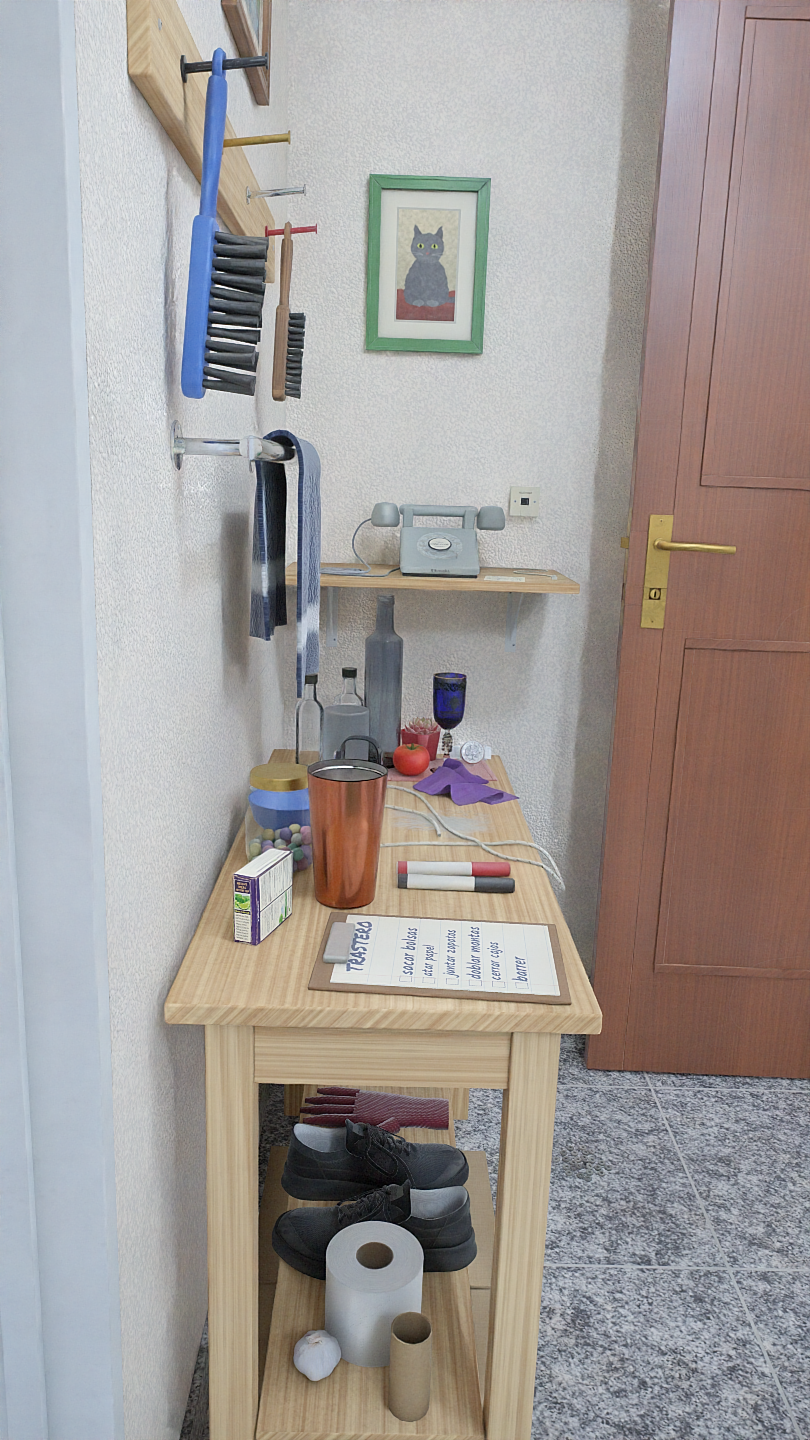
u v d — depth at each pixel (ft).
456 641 6.827
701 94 5.310
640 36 6.018
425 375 6.441
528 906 3.750
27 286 2.110
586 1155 5.783
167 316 3.018
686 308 5.546
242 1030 3.119
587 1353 4.472
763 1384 4.345
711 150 5.368
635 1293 4.812
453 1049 3.168
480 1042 3.163
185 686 3.456
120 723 2.613
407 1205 4.171
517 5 5.977
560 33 6.011
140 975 2.918
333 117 6.104
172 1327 3.558
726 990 6.446
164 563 3.075
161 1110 3.264
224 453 3.160
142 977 2.943
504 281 6.319
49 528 2.222
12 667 2.291
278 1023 3.006
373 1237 3.931
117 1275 2.751
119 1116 2.722
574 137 6.138
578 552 6.699
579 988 3.153
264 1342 4.397
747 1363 4.447
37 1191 2.598
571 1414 4.176
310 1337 3.659
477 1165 5.561
